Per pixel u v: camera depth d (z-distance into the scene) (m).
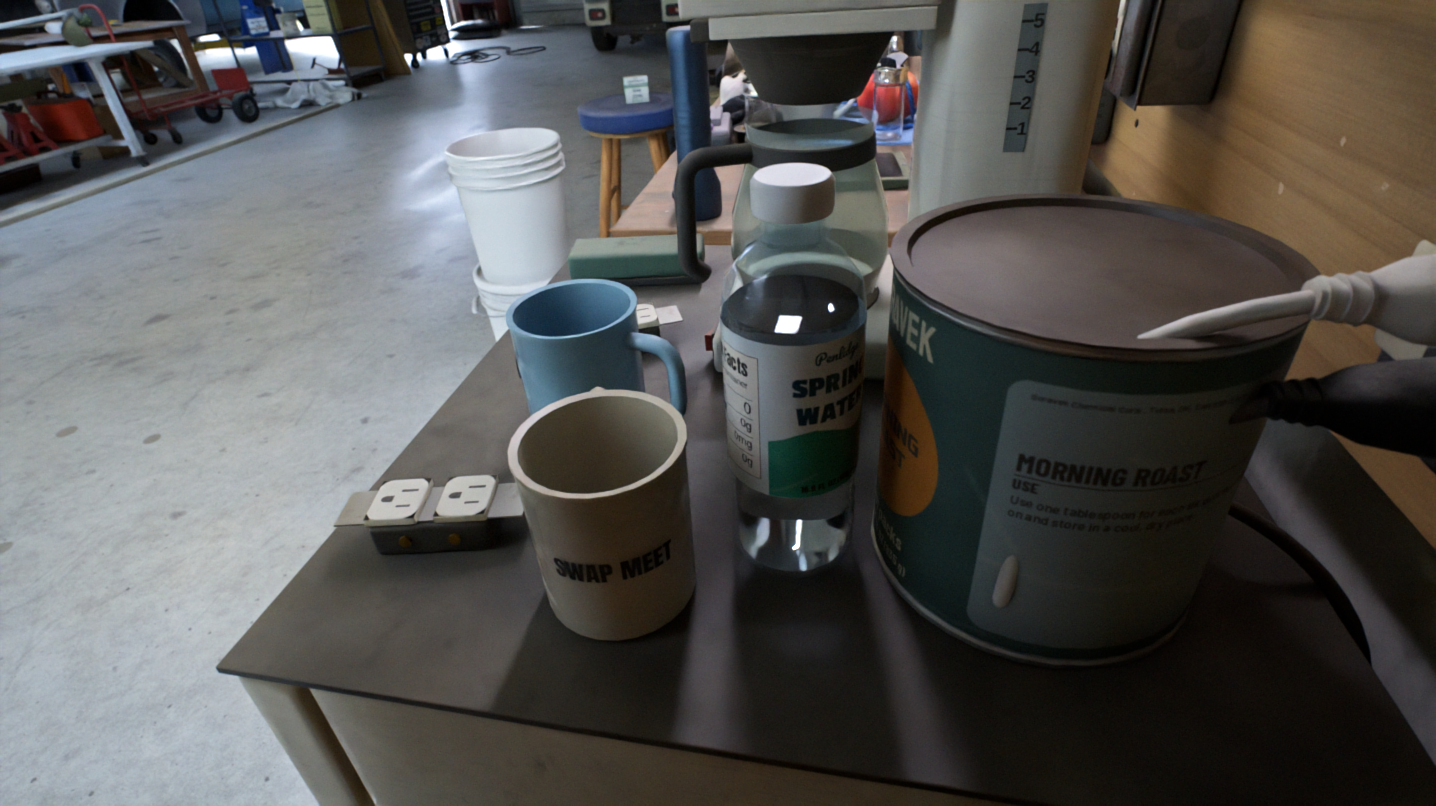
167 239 3.769
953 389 0.283
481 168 1.841
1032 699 0.309
